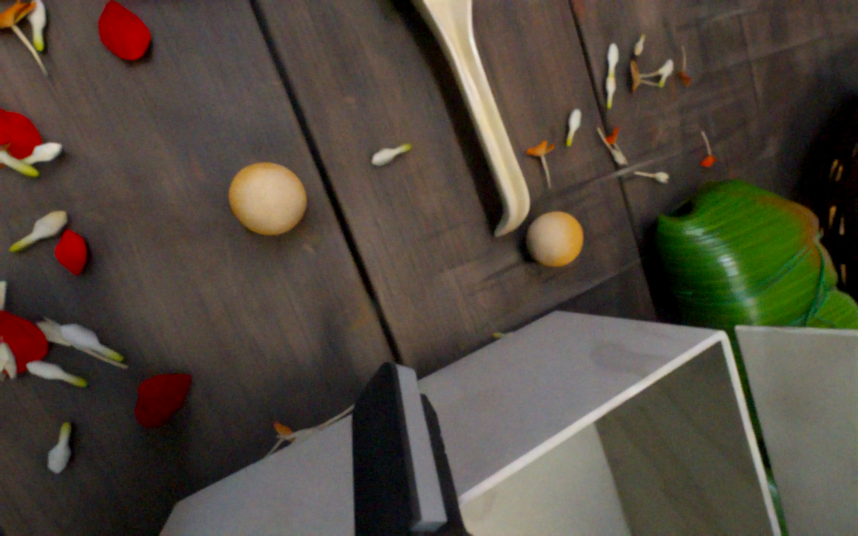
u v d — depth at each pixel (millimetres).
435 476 68
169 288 145
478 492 95
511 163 169
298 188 139
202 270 148
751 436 130
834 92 285
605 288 217
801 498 126
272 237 157
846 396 106
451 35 167
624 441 192
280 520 111
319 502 112
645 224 226
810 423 115
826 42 281
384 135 172
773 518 135
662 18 226
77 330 133
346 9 165
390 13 171
